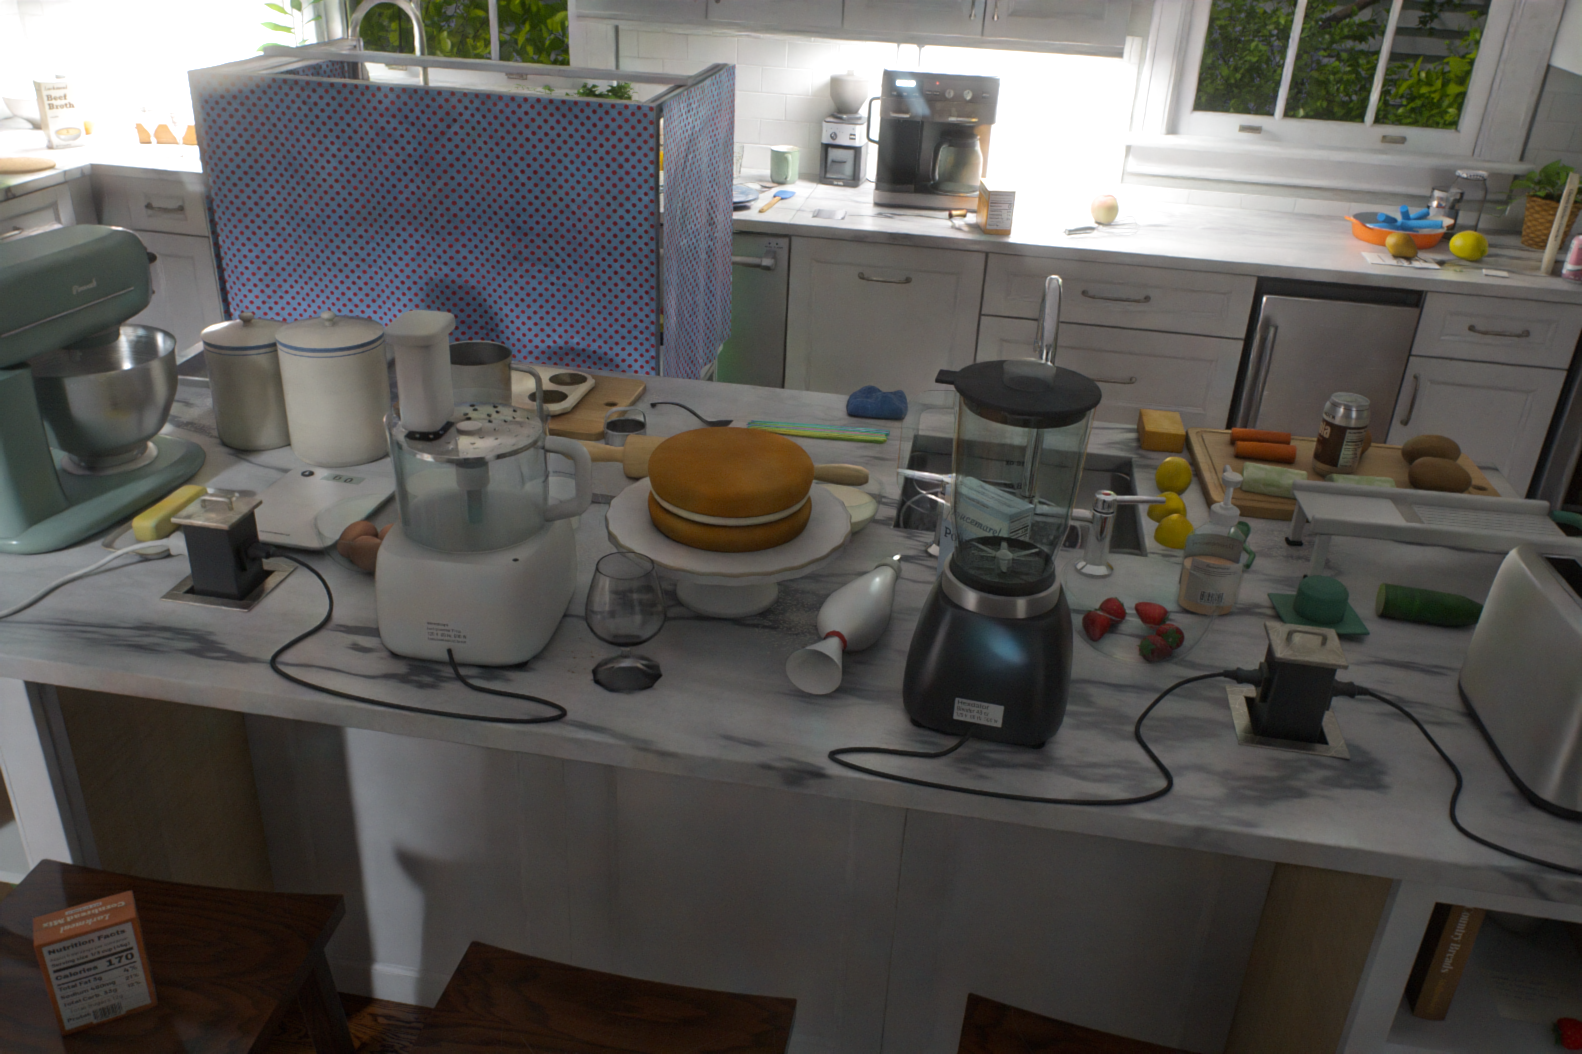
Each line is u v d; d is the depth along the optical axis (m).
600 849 1.944
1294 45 3.603
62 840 1.585
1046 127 3.773
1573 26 3.345
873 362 3.547
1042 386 1.282
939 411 2.217
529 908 2.024
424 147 2.308
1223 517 1.575
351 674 1.426
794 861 1.901
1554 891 1.225
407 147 2.318
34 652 1.436
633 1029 1.352
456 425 1.429
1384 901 1.326
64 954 1.272
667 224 2.346
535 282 2.388
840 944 1.955
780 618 1.575
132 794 1.701
